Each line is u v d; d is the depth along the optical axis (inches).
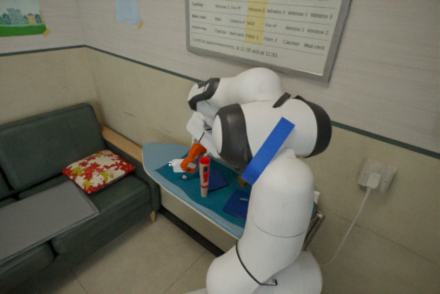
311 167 37.87
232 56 38.44
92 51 66.83
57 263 52.72
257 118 15.88
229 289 19.05
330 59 29.79
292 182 14.58
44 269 50.83
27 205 55.39
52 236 49.59
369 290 39.84
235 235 33.91
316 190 38.90
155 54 50.82
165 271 62.43
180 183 41.77
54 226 50.82
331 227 39.79
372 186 30.75
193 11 40.12
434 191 28.77
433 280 32.78
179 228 73.80
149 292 57.93
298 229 15.80
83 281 59.38
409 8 24.16
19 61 58.42
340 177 35.50
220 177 43.18
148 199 65.71
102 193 60.83
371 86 28.72
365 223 35.79
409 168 29.49
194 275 61.89
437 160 27.44
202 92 26.55
